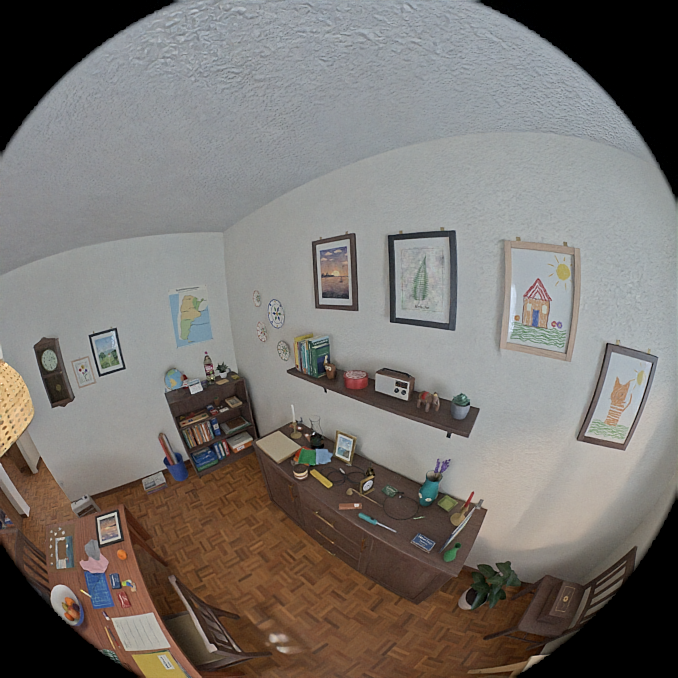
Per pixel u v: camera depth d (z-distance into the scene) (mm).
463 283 817
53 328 1076
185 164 737
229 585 987
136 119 302
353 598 946
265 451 1508
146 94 215
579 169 287
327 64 293
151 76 153
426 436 1101
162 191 926
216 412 2238
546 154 367
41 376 936
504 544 774
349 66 301
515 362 726
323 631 682
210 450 2277
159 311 1911
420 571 710
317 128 656
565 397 574
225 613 640
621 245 267
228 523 1592
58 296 1074
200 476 2123
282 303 1704
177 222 1547
